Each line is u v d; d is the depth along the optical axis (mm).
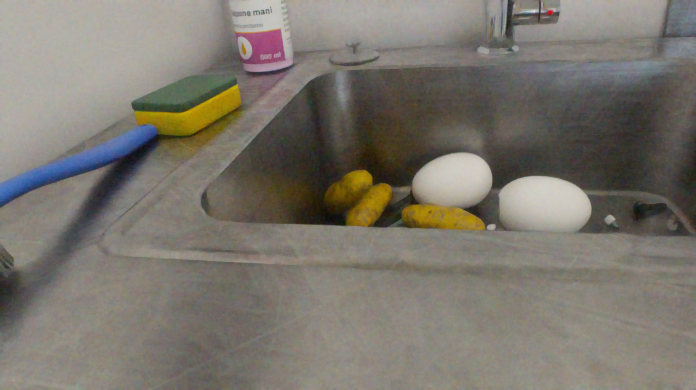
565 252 245
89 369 205
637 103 570
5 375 205
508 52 597
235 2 593
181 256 273
